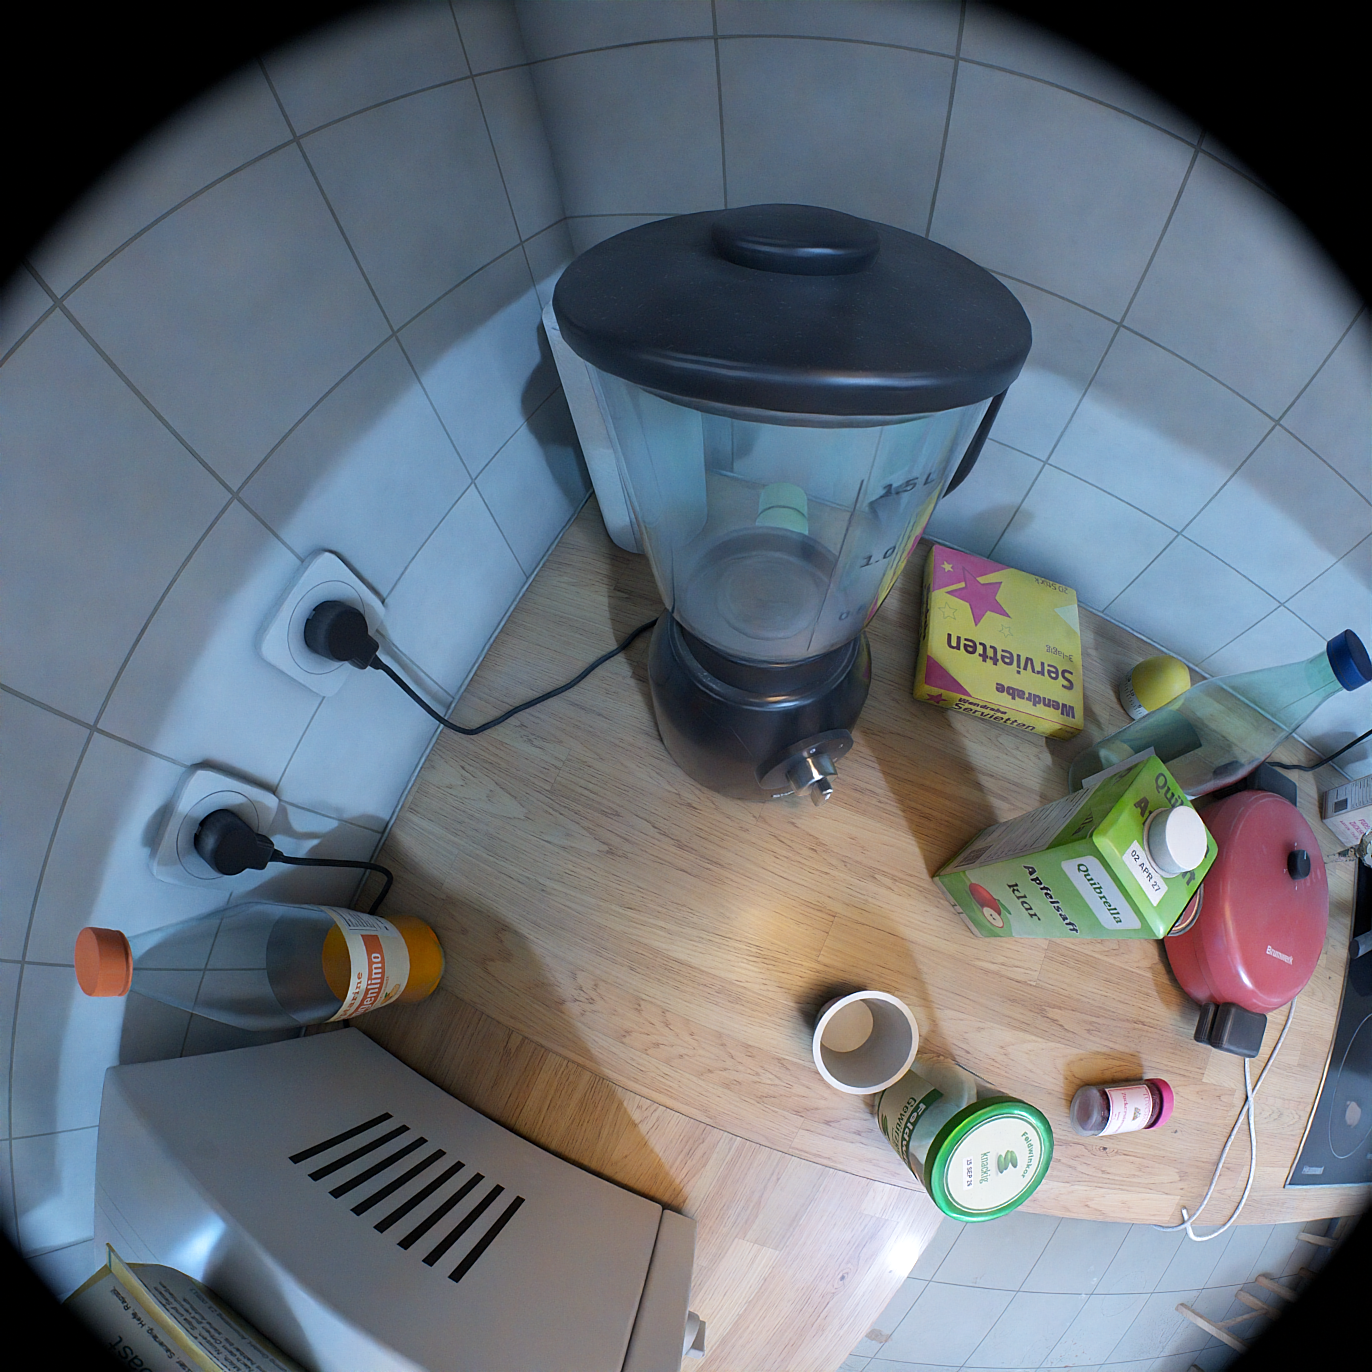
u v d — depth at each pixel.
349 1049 0.344
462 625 0.456
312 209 0.140
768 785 0.365
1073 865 0.218
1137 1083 0.298
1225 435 0.217
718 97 0.169
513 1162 0.308
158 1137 0.139
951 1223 0.941
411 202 0.184
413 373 0.274
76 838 0.169
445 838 0.448
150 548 0.171
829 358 0.091
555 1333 0.157
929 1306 0.850
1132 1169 0.286
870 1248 0.304
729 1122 0.356
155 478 0.157
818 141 0.185
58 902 0.159
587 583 0.518
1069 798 0.272
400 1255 0.169
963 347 0.092
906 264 0.107
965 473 0.222
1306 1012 0.288
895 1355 0.796
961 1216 0.206
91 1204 0.145
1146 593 0.398
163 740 0.216
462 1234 0.207
